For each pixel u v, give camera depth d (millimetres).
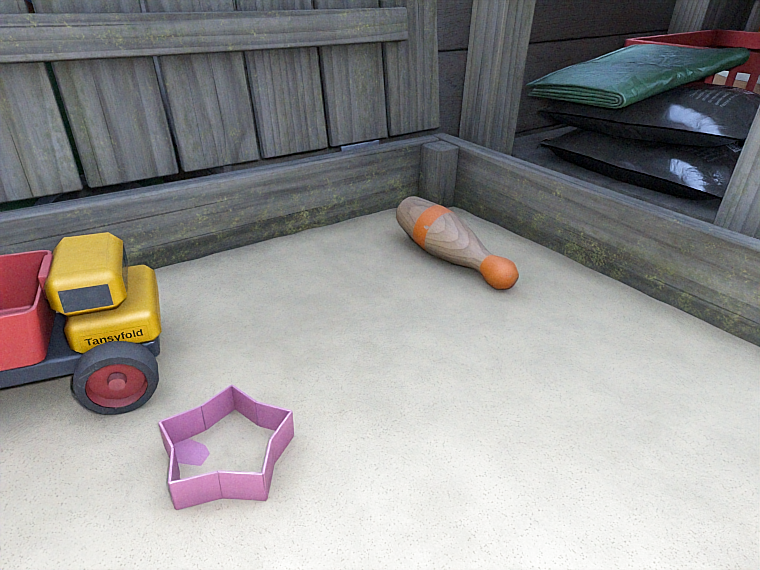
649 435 452
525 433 447
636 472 419
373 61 805
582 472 416
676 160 761
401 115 860
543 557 357
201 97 679
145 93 642
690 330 594
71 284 419
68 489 395
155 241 677
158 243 680
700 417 474
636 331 585
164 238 682
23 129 585
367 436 439
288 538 366
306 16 708
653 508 391
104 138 630
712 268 590
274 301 618
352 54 782
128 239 656
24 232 589
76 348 441
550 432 449
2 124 574
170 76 652
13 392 486
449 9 920
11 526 371
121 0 604
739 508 396
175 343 547
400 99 850
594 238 699
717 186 727
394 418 457
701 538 374
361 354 530
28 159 595
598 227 690
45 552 355
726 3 1235
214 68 678
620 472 418
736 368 538
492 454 426
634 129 784
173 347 542
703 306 610
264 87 721
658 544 368
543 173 741
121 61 619
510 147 936
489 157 809
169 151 674
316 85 763
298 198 772
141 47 609
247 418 456
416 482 404
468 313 601
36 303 414
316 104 770
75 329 433
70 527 370
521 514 383
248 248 746
